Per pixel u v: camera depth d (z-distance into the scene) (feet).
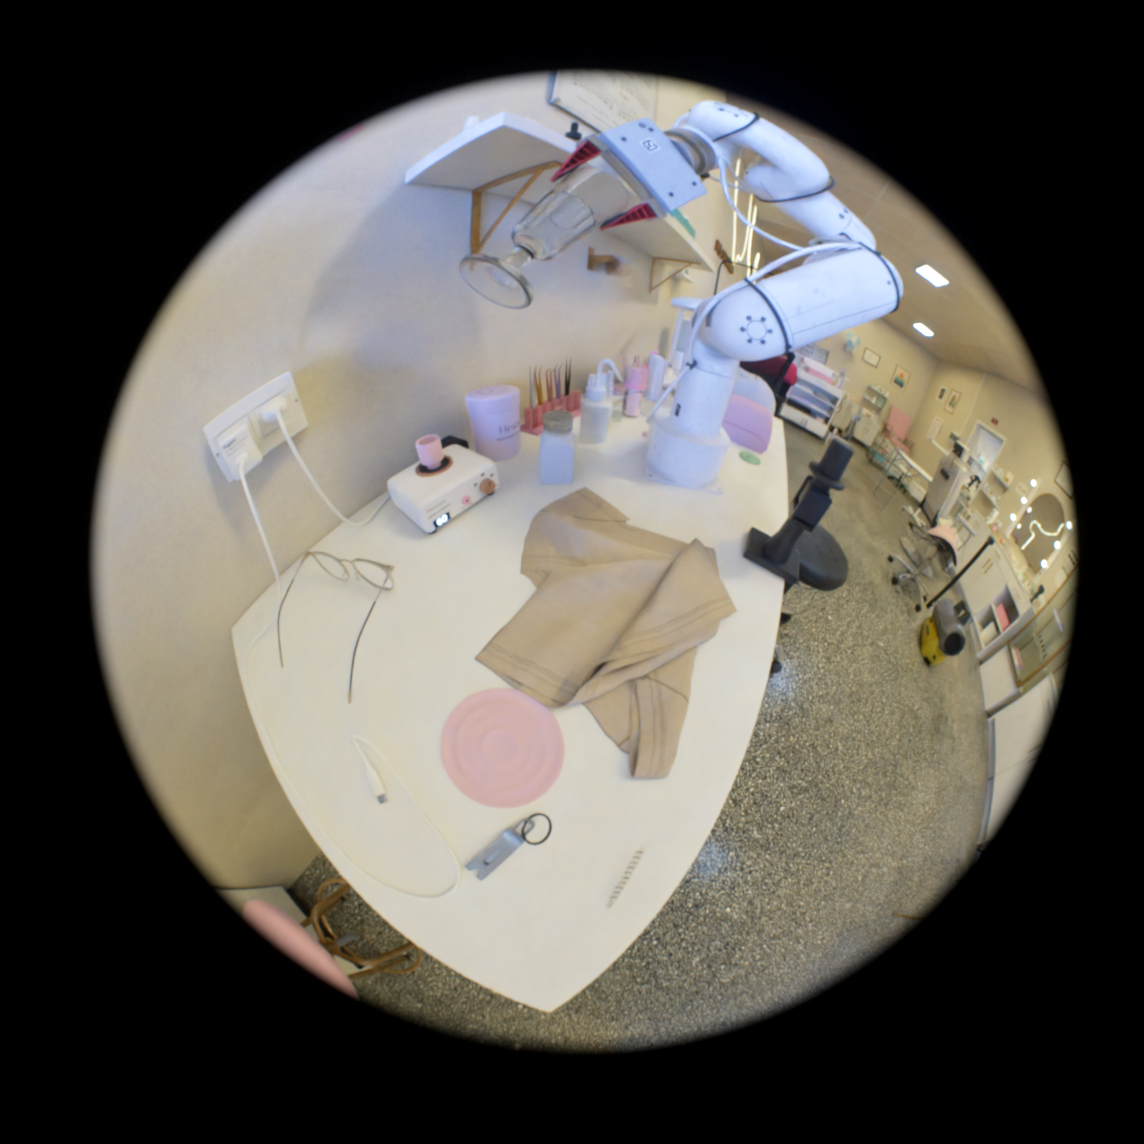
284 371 0.493
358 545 0.957
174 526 0.269
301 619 0.707
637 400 1.788
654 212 0.474
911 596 4.224
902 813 1.265
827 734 2.517
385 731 0.552
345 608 0.768
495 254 0.863
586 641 0.772
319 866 0.960
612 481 1.318
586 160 0.271
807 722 2.674
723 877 1.523
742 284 0.516
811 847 1.518
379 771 0.478
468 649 0.740
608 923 0.286
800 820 1.819
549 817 0.477
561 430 1.073
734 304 0.563
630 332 2.303
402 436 1.139
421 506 0.898
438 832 0.405
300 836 0.906
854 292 0.335
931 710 2.279
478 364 1.273
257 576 0.702
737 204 2.740
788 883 1.254
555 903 0.324
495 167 0.318
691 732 0.625
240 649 0.554
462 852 0.388
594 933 0.265
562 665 0.722
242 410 0.383
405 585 0.858
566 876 0.378
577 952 0.219
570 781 0.540
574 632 0.782
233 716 0.574
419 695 0.634
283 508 0.744
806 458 8.402
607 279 1.587
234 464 0.405
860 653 3.303
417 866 0.334
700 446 1.160
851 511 6.338
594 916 0.302
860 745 2.298
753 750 2.521
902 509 7.412
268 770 0.755
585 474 1.343
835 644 3.442
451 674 0.687
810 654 3.344
